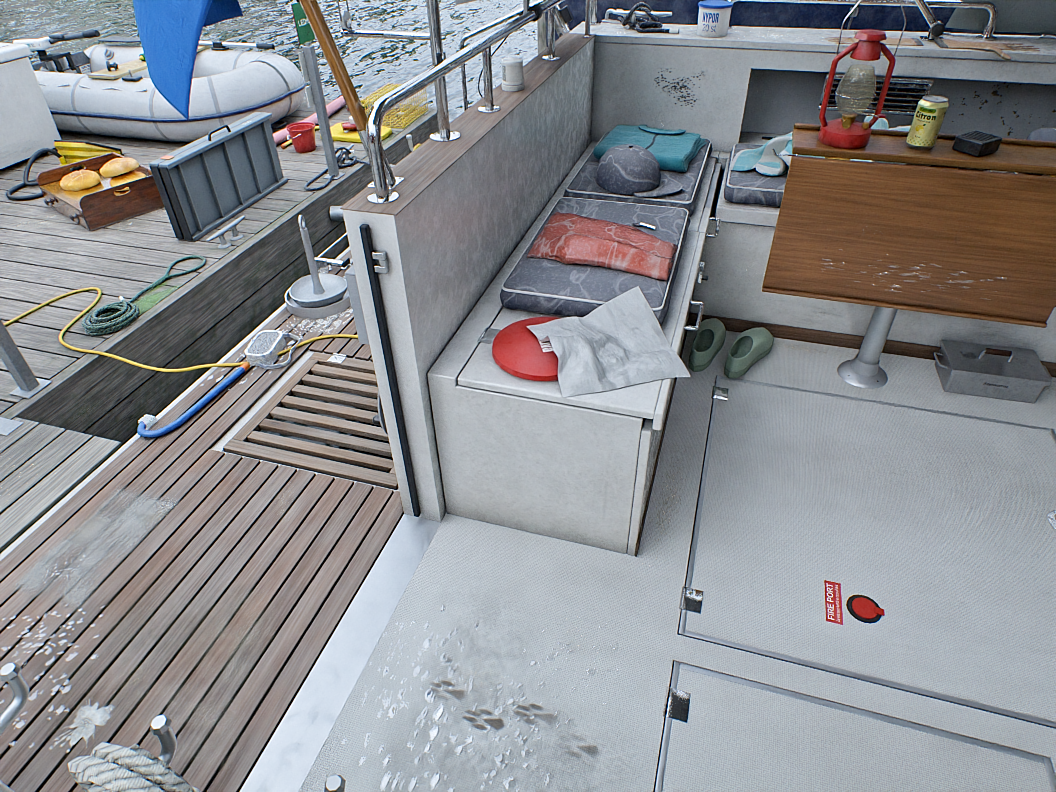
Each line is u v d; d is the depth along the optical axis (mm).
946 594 1471
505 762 1213
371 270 1221
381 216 1162
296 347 2265
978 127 2339
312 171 3589
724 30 2248
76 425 2225
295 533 1655
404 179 1277
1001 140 1615
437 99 1415
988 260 1696
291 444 1894
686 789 1172
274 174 3390
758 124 2514
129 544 1621
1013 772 1183
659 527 1634
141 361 2439
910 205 1672
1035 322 1746
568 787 1179
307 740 1249
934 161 1616
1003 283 1719
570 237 1640
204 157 2909
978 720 1256
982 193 1608
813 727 1252
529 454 1460
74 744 1254
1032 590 1475
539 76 1873
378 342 1347
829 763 1202
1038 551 1557
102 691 1331
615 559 1562
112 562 1580
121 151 3825
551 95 1940
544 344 1427
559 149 2128
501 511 1608
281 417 2004
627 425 1327
